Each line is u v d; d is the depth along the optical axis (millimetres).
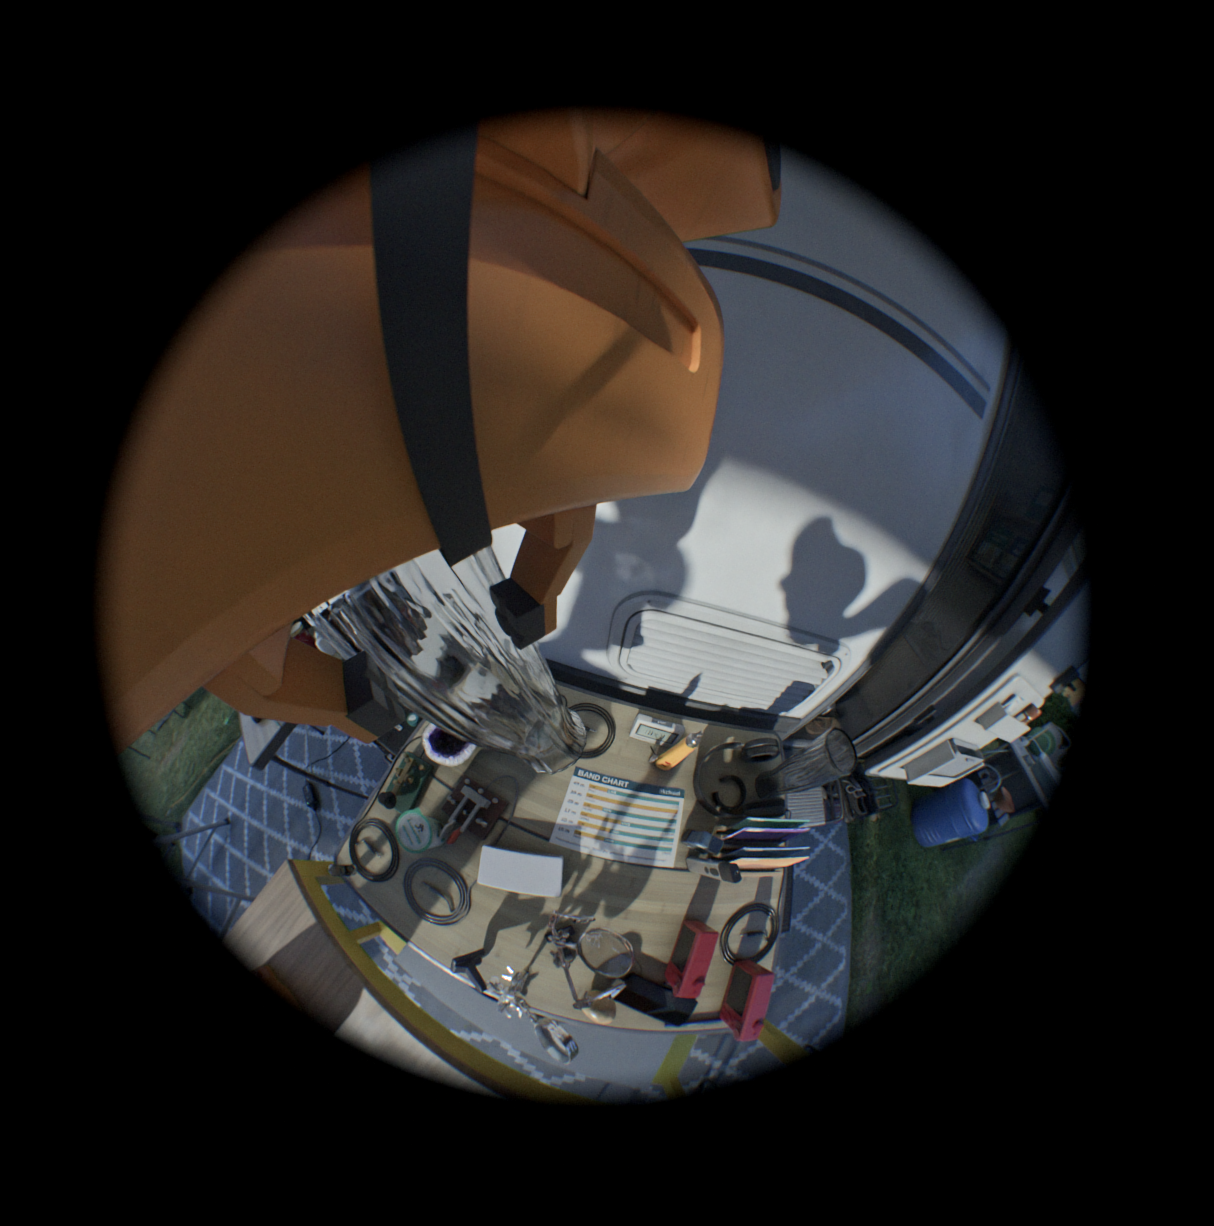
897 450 89
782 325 80
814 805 469
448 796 254
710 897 152
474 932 95
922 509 98
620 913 149
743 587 296
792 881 321
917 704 245
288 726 234
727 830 228
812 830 486
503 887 160
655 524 289
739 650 357
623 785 331
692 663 398
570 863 218
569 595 409
